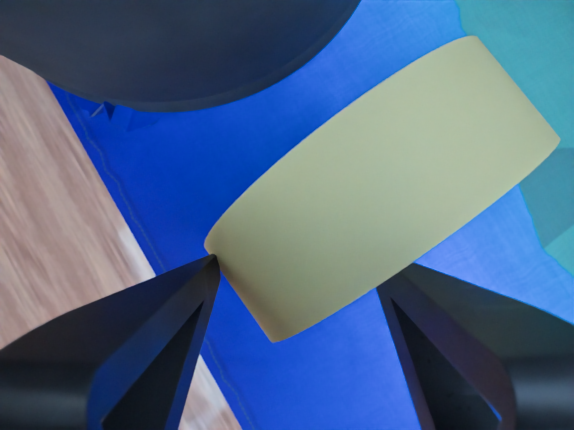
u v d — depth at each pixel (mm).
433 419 102
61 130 254
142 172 251
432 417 103
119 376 79
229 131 252
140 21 139
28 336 82
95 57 164
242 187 251
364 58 255
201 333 129
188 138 252
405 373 120
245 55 192
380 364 244
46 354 76
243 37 173
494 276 247
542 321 84
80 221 251
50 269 249
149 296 104
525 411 68
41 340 81
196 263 131
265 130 252
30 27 139
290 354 245
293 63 243
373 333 245
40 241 250
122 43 152
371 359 244
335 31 248
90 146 252
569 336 78
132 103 242
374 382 244
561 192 249
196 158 252
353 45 255
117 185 251
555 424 68
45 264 249
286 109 253
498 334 80
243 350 245
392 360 244
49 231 250
